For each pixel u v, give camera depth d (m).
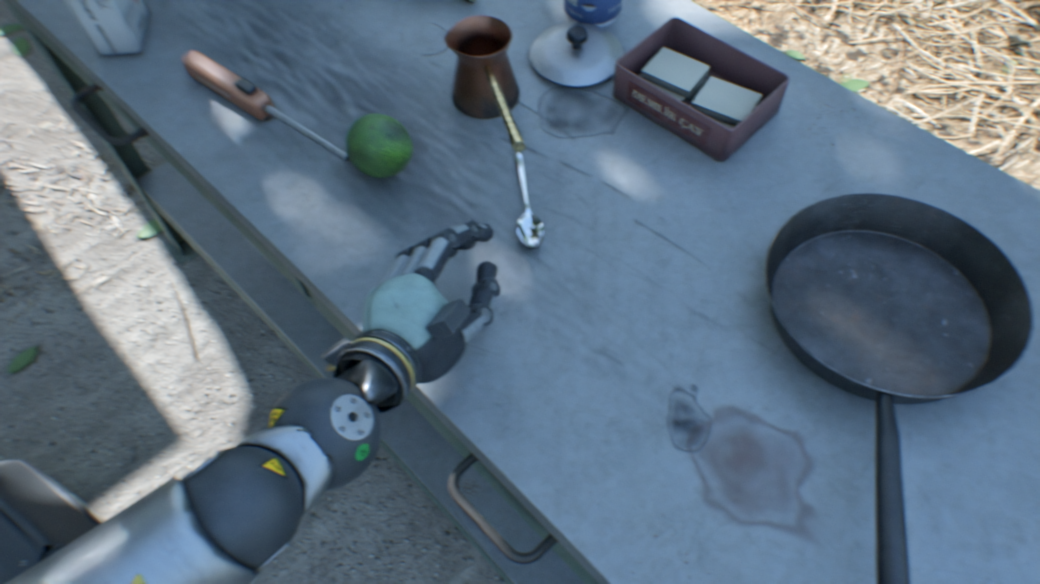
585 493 0.675
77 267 1.736
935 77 2.027
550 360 0.746
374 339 0.606
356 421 0.545
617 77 0.912
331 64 0.975
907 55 2.068
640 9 1.031
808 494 0.676
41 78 2.055
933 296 0.780
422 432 1.284
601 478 0.683
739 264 0.807
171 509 0.464
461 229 0.702
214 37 1.000
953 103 1.996
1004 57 2.064
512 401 0.723
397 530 1.418
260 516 0.476
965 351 0.747
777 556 0.648
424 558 1.391
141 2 1.002
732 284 0.793
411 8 1.034
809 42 2.128
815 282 0.789
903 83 2.038
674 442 0.700
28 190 1.855
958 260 0.793
